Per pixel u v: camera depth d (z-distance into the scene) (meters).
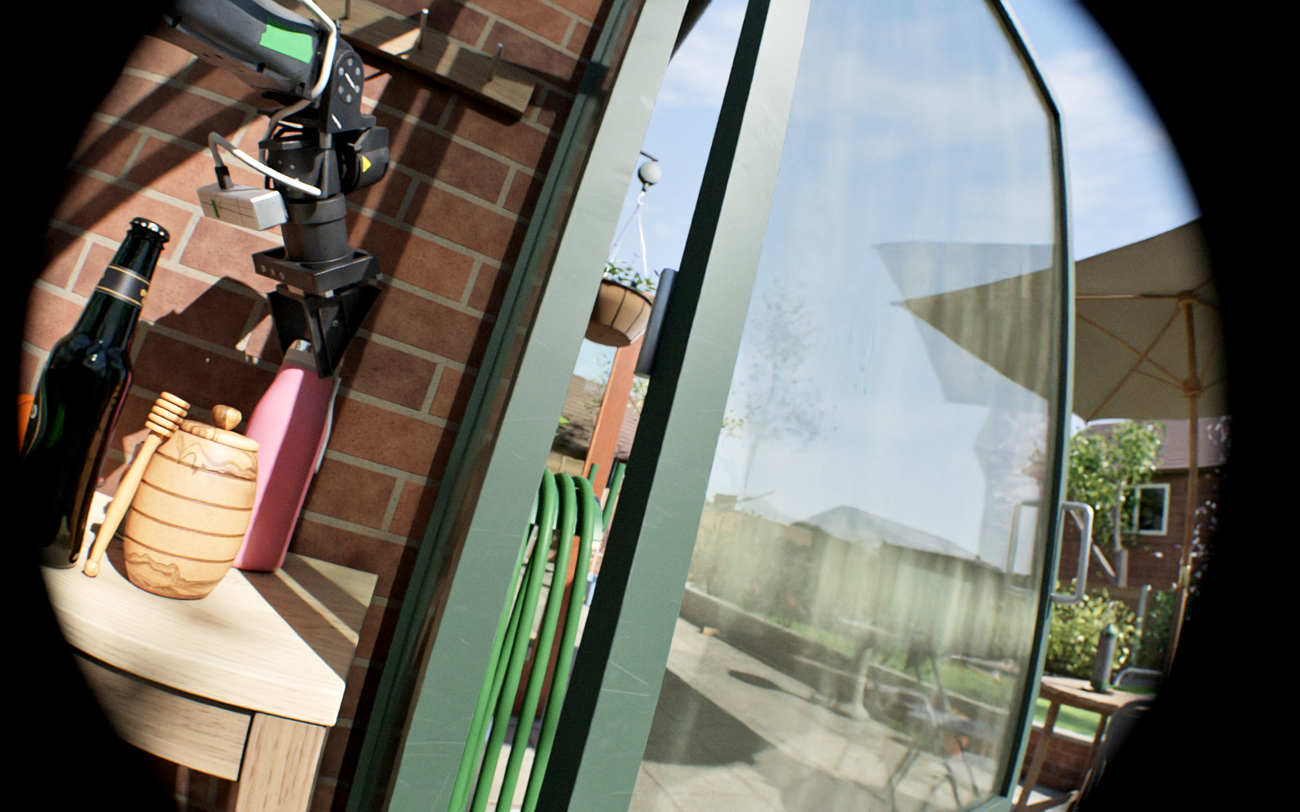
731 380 0.311
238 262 0.585
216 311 0.571
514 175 0.728
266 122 0.610
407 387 0.645
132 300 0.301
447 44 0.690
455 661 0.260
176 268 0.557
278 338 0.491
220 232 0.580
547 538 0.573
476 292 0.690
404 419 0.640
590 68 0.761
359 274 0.465
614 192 0.324
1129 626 7.193
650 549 0.272
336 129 0.402
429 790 0.247
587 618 0.279
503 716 0.509
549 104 0.760
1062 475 0.736
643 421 0.300
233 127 0.594
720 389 0.305
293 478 0.467
